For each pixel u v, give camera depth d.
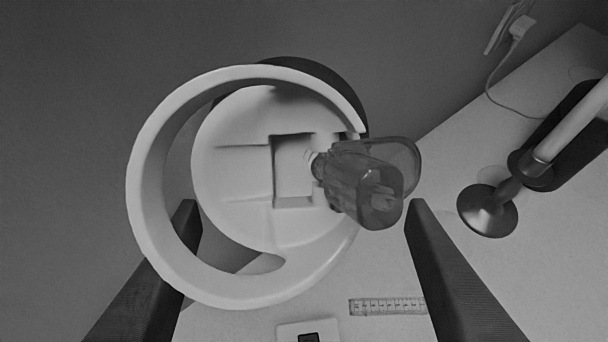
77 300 0.306
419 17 0.353
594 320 0.428
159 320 0.074
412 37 0.372
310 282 0.088
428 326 0.421
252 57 0.244
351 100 0.141
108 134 0.211
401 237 0.484
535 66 0.691
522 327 0.422
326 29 0.274
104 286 0.318
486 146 0.576
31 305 0.271
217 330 0.414
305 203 0.104
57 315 0.302
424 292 0.089
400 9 0.321
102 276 0.306
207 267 0.084
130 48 0.184
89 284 0.301
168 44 0.196
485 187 0.519
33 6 0.144
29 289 0.257
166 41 0.194
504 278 0.455
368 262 0.464
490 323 0.068
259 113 0.094
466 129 0.595
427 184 0.532
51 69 0.165
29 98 0.168
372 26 0.311
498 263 0.466
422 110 0.554
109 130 0.210
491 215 0.487
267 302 0.083
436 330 0.081
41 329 0.300
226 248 0.433
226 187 0.100
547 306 0.437
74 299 0.302
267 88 0.091
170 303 0.080
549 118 0.466
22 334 0.288
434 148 0.571
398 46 0.365
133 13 0.172
